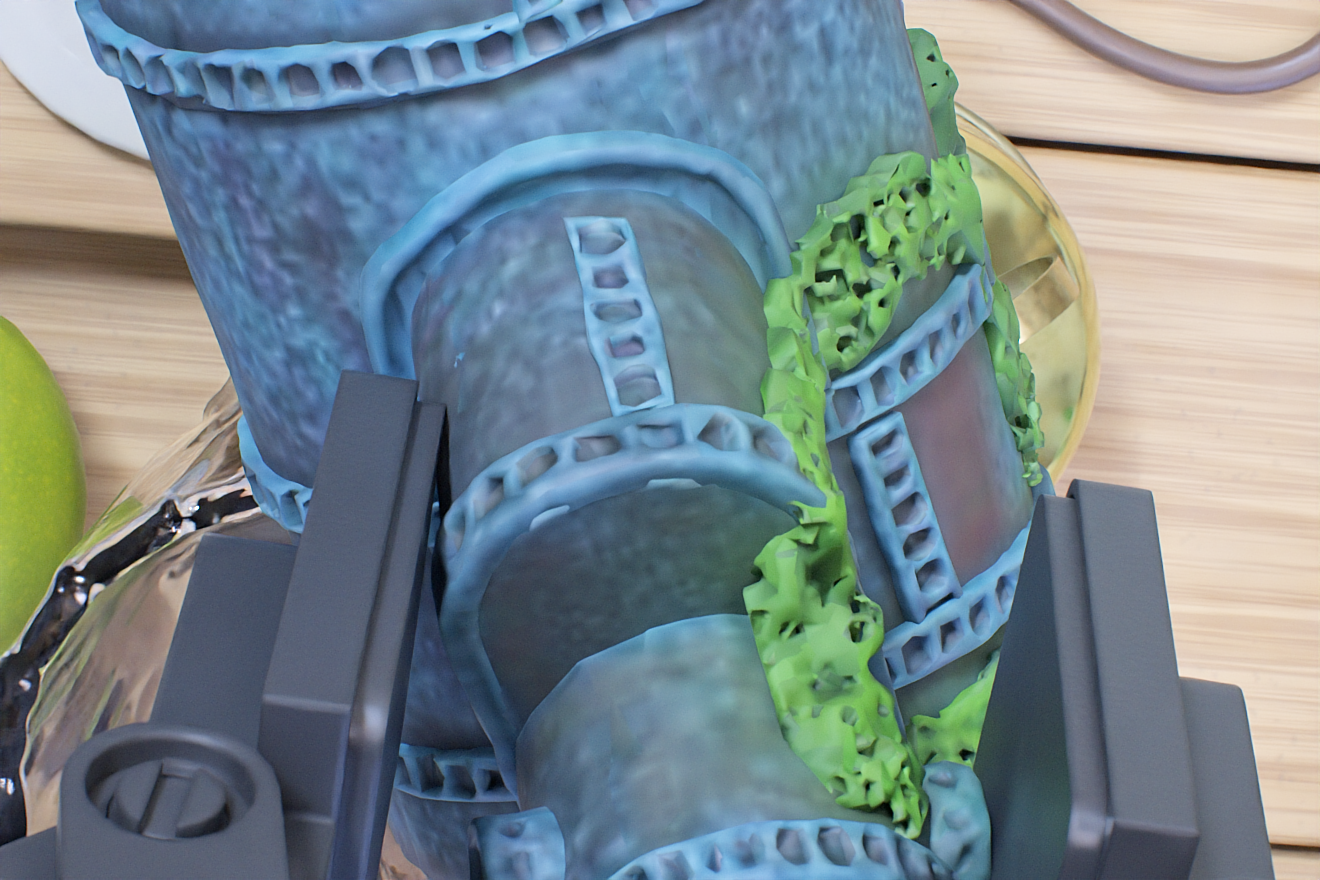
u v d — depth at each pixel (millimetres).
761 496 222
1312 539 647
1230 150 635
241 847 191
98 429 636
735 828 217
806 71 241
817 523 224
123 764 199
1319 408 643
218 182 244
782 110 240
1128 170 635
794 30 240
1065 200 635
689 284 231
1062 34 625
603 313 227
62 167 606
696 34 235
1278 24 631
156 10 239
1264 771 654
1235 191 636
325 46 231
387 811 238
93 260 631
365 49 230
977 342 261
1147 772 205
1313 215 637
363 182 236
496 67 230
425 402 232
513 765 238
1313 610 649
